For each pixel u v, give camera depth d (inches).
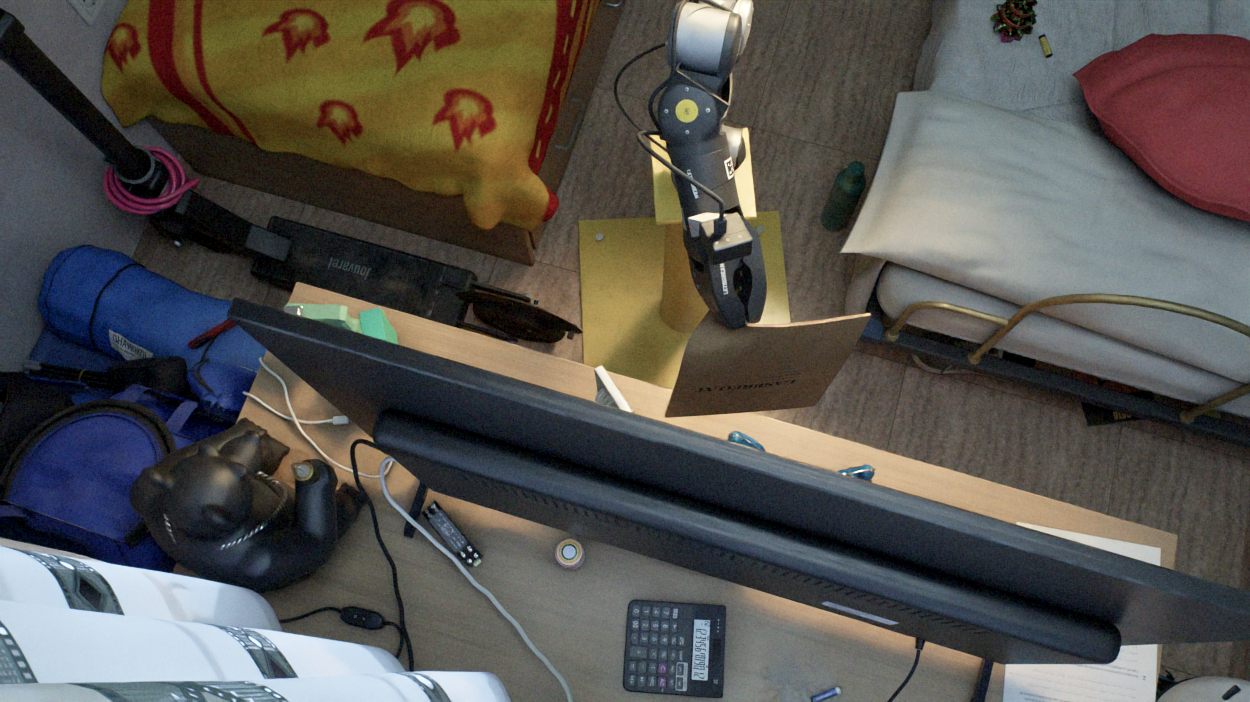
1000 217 69.75
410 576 56.50
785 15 101.56
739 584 51.99
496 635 55.49
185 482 46.17
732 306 43.23
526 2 78.21
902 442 88.17
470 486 46.53
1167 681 65.85
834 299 92.27
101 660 19.68
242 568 47.99
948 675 54.61
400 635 55.18
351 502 55.08
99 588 30.00
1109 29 79.70
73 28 76.19
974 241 69.68
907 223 71.36
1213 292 67.86
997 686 54.41
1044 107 78.16
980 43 80.11
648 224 94.16
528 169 78.48
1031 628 39.83
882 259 75.78
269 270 88.27
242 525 48.41
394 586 54.59
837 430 88.55
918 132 74.55
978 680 53.54
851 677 54.63
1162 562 56.30
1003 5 78.36
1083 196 69.98
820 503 35.06
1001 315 73.85
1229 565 84.68
